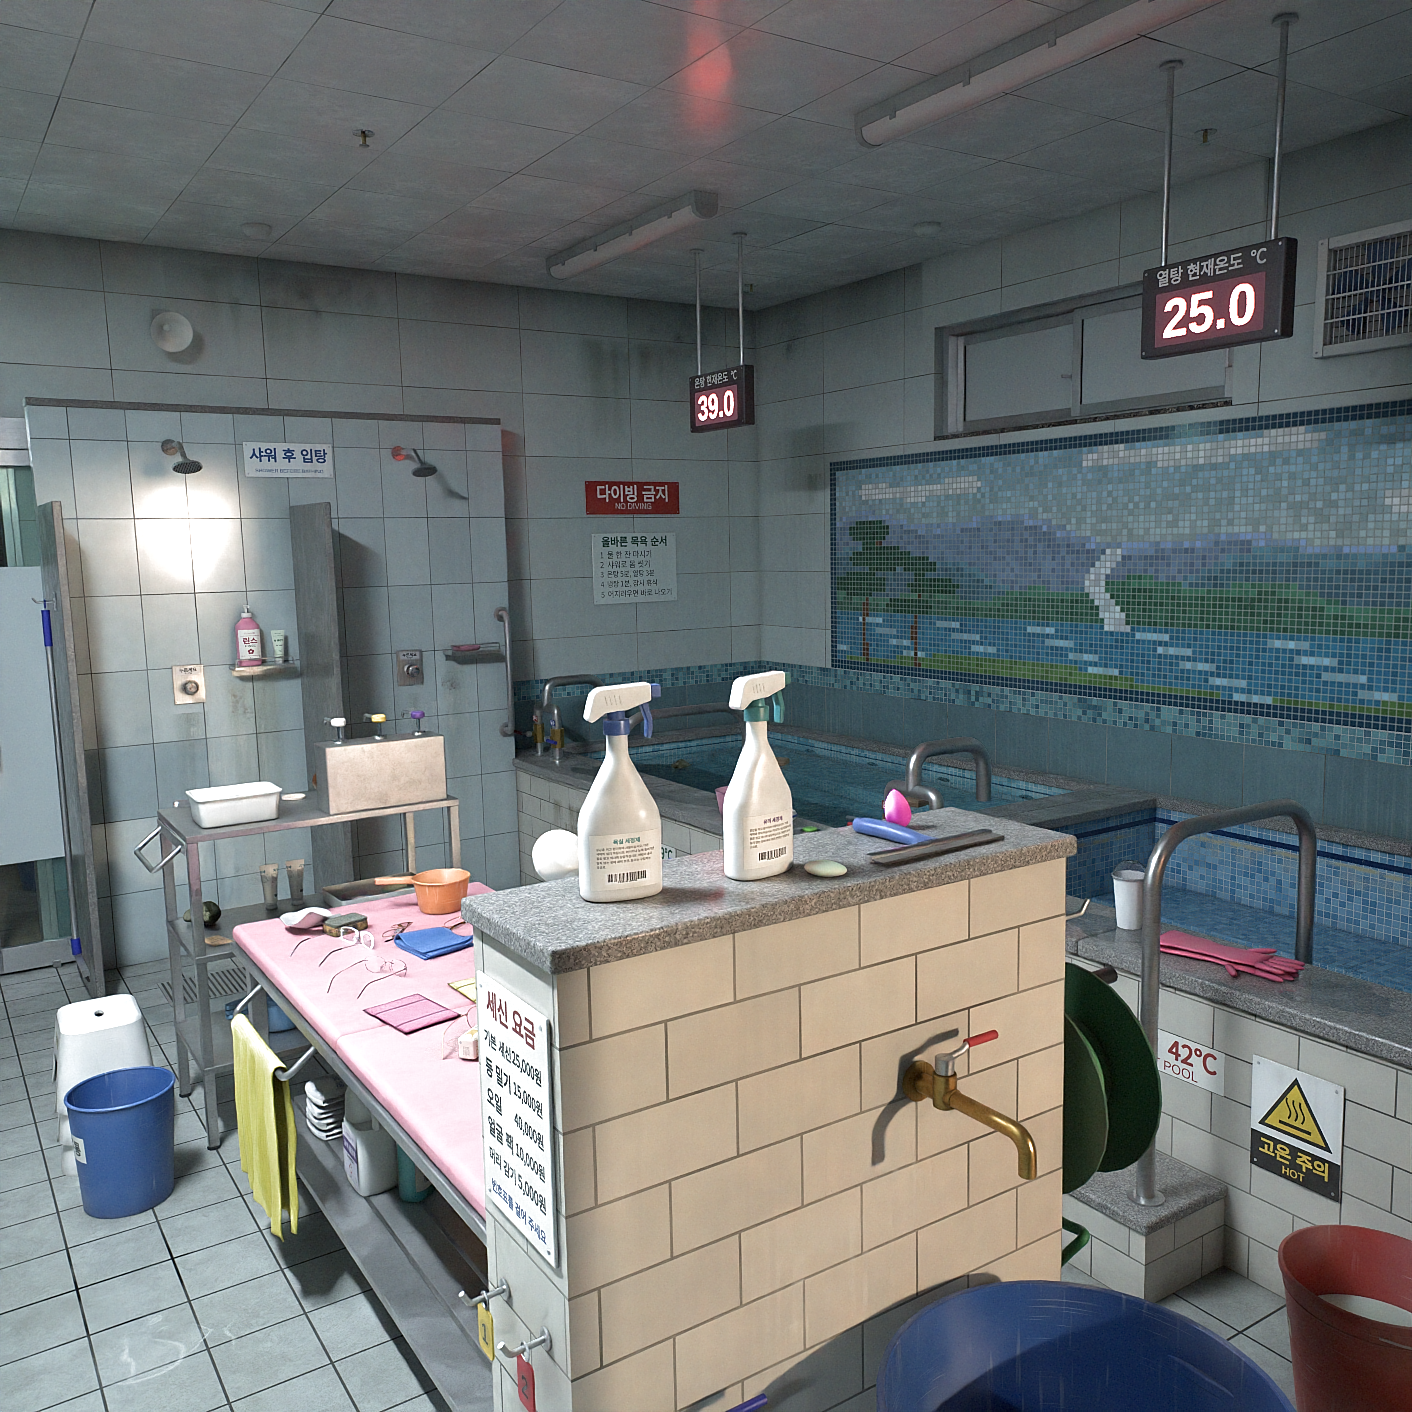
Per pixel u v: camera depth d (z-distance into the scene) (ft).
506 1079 4.926
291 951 9.774
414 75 10.728
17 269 15.655
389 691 18.047
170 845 12.140
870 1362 5.576
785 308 21.094
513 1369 5.192
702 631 21.864
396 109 11.540
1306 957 9.752
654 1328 4.890
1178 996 9.347
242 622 16.577
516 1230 5.030
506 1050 4.899
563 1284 4.679
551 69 10.643
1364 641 13.270
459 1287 7.949
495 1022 4.970
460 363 18.929
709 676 22.031
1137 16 9.296
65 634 14.205
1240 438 14.253
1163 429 15.088
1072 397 16.470
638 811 4.999
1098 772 16.390
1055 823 14.378
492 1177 5.150
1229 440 14.370
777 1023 5.083
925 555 18.748
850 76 10.949
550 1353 4.843
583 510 20.331
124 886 16.340
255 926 10.449
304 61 10.395
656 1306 4.884
